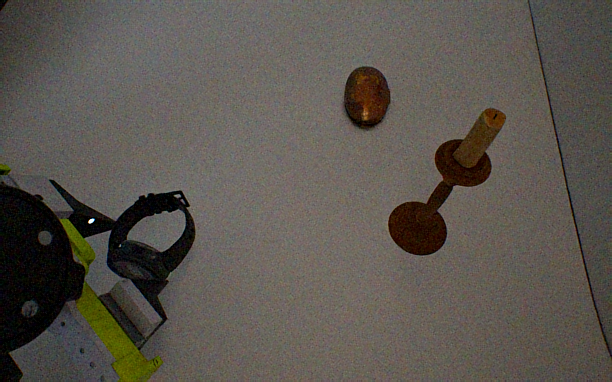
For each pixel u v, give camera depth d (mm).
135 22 564
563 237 417
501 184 445
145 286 292
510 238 416
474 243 413
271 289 391
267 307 383
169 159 460
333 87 510
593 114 415
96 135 475
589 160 413
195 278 396
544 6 540
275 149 466
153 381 354
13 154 463
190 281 395
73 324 237
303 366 360
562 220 425
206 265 402
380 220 425
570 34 473
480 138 263
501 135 476
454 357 363
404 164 457
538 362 362
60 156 461
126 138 473
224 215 427
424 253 406
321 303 385
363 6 580
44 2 581
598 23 429
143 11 574
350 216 427
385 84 487
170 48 541
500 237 416
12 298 151
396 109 494
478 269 401
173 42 546
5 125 481
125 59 531
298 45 544
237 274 398
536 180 448
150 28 558
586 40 443
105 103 497
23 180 284
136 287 277
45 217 172
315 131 478
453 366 360
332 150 466
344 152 465
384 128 481
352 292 390
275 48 542
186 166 455
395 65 527
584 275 398
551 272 400
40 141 471
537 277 397
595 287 387
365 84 481
